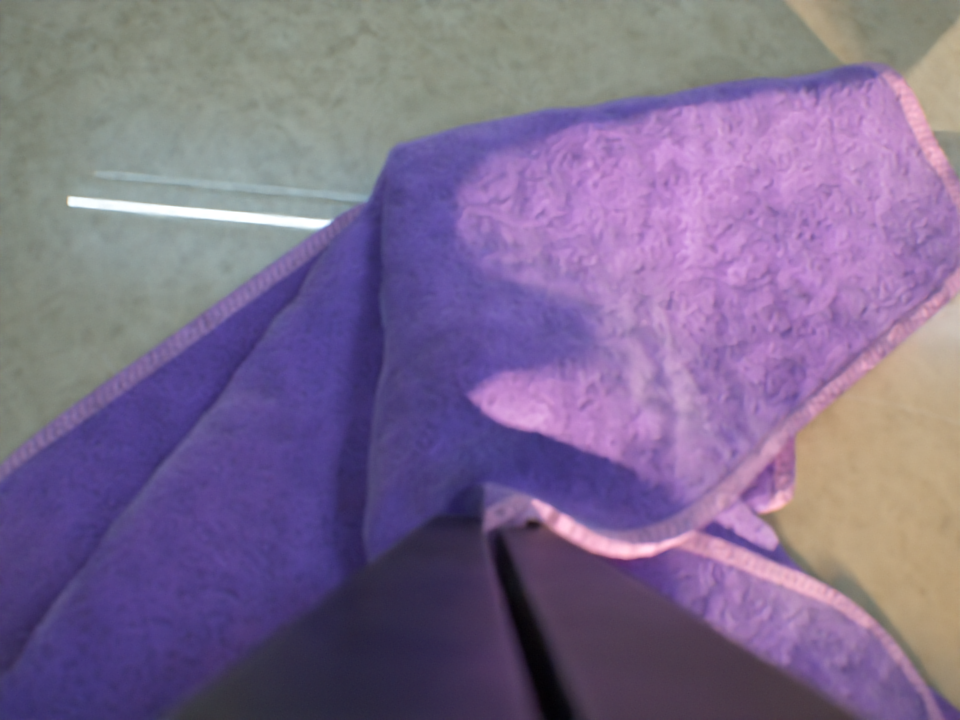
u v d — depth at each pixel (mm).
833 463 145
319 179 157
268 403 130
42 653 100
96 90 160
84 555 129
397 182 141
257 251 152
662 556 121
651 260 145
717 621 118
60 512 131
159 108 160
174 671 105
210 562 113
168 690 104
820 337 147
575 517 119
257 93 161
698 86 166
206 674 107
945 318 154
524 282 132
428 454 117
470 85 164
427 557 80
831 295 150
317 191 156
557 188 142
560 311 131
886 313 151
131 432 138
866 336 149
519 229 137
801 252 151
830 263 152
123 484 135
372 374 137
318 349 136
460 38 167
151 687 103
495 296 129
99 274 149
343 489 129
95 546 130
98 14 165
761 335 146
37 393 143
